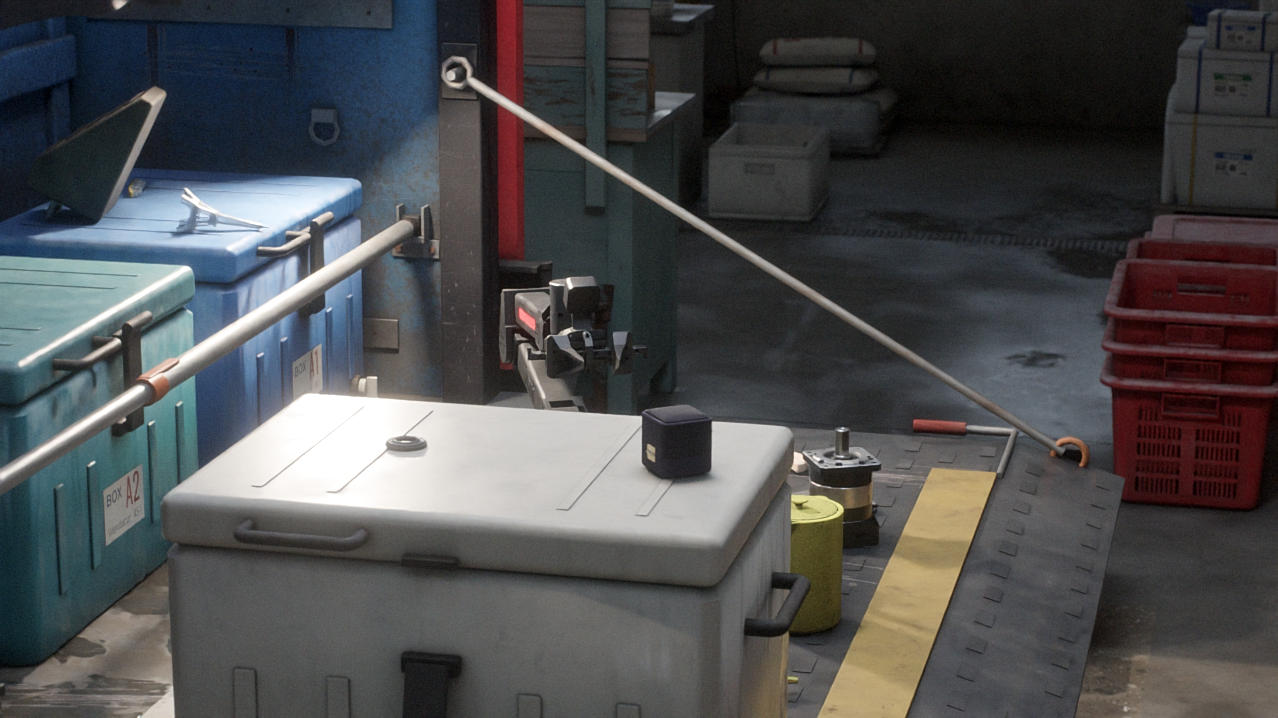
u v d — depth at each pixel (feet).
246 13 14.594
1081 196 33.693
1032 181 34.666
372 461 9.221
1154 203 31.363
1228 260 25.332
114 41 14.830
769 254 30.222
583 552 8.554
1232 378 20.723
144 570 11.878
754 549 9.038
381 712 8.860
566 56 22.099
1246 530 20.582
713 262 29.795
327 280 13.209
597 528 8.551
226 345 11.955
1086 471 13.936
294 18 14.539
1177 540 20.334
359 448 9.387
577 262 22.627
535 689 8.712
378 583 8.744
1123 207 33.016
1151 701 17.143
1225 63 30.893
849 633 11.291
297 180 14.299
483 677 8.744
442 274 14.610
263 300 13.043
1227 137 30.971
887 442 14.094
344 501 8.788
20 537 10.695
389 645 8.792
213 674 8.967
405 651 8.770
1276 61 30.749
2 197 14.243
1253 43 30.885
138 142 13.130
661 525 8.562
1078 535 12.936
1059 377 25.021
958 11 38.635
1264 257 24.414
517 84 14.790
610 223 22.465
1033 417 23.671
